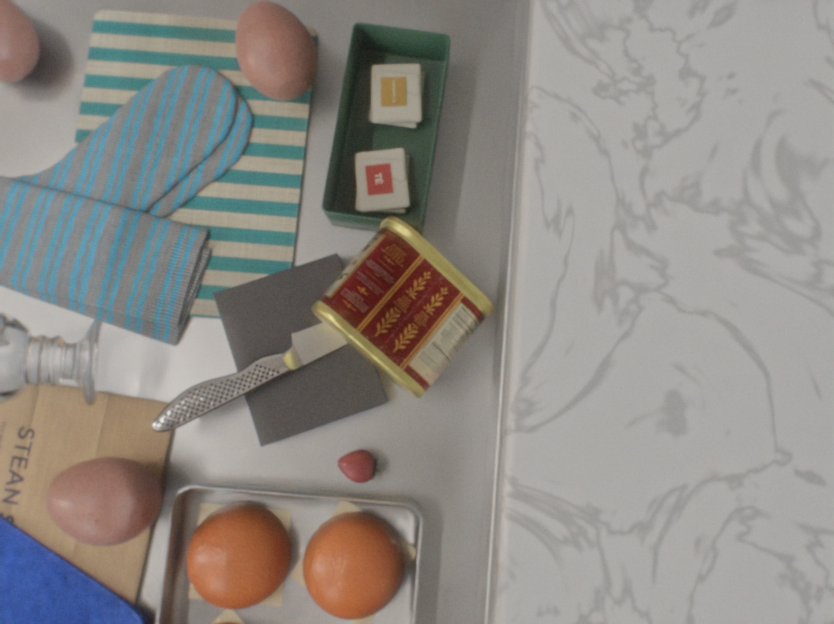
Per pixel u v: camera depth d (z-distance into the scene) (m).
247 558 0.423
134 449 0.464
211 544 0.425
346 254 0.486
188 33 0.505
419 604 0.453
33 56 0.480
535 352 0.255
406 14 0.510
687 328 0.256
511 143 0.463
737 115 0.267
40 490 0.460
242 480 0.465
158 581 0.456
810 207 0.262
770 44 0.271
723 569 0.244
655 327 0.256
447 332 0.420
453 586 0.455
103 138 0.488
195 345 0.478
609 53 0.271
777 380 0.253
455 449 0.467
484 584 0.411
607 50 0.271
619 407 0.252
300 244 0.487
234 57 0.502
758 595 0.243
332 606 0.423
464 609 0.453
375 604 0.426
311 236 0.488
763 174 0.264
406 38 0.477
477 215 0.489
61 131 0.500
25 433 0.466
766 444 0.250
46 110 0.502
